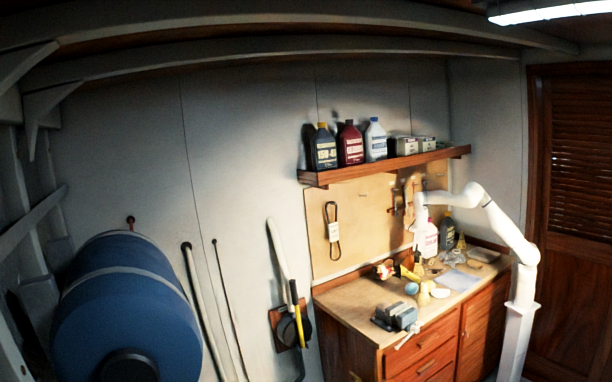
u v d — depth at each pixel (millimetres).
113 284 512
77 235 1051
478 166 2055
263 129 1450
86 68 610
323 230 1686
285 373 1684
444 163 2163
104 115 1063
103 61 631
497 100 1845
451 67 2060
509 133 1827
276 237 1502
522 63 1656
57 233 882
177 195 1272
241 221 1448
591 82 1420
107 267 570
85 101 1012
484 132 1968
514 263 1944
